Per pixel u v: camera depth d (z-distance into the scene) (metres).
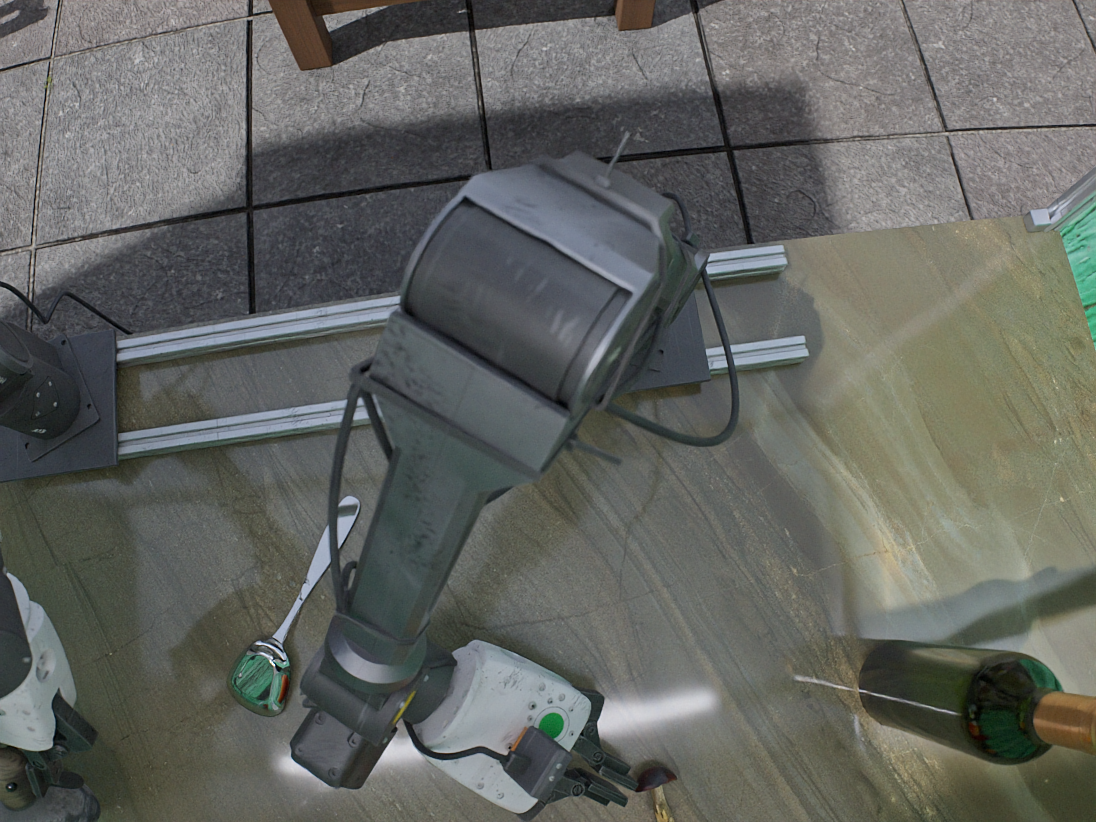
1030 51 1.640
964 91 1.613
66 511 0.709
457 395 0.322
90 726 0.486
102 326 1.508
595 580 0.695
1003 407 0.725
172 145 1.592
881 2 1.663
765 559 0.698
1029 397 0.727
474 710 0.554
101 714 0.670
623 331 0.306
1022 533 0.700
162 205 1.563
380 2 1.483
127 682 0.676
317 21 1.506
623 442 0.721
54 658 0.456
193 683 0.676
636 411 0.727
